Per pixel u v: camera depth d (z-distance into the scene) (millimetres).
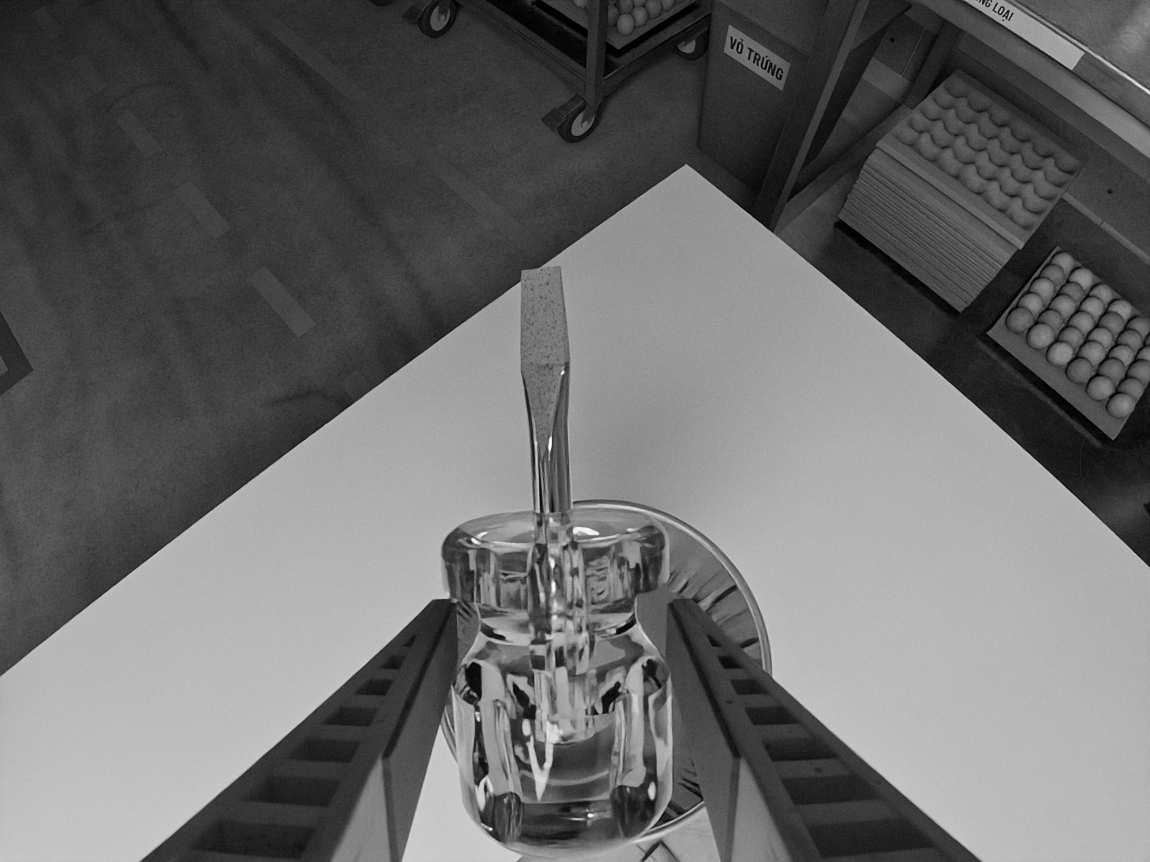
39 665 489
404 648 112
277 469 562
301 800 75
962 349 1223
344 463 566
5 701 476
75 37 1906
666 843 452
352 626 512
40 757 461
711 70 1489
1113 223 1415
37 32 1923
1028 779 470
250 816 67
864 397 600
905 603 526
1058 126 1379
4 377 1425
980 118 1171
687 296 639
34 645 1193
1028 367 1193
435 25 1843
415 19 1760
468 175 1674
